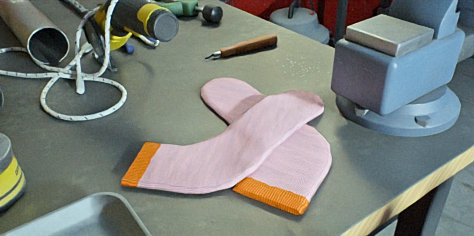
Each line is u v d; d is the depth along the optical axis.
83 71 0.664
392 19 0.482
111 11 0.545
